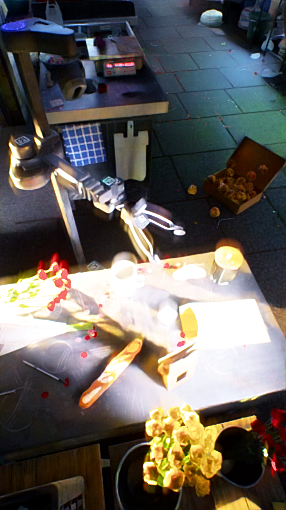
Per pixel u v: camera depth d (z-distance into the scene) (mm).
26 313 959
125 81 1804
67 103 1629
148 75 1858
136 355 877
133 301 987
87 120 1649
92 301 987
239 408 1324
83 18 2740
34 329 844
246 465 1001
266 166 2289
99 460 736
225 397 807
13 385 824
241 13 5365
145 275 953
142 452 868
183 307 928
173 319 936
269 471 1102
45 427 762
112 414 781
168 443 663
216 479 1086
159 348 890
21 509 632
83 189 919
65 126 1688
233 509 1035
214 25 5058
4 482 709
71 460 735
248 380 834
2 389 818
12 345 819
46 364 860
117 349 887
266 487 1073
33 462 733
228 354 879
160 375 838
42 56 1861
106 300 989
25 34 753
